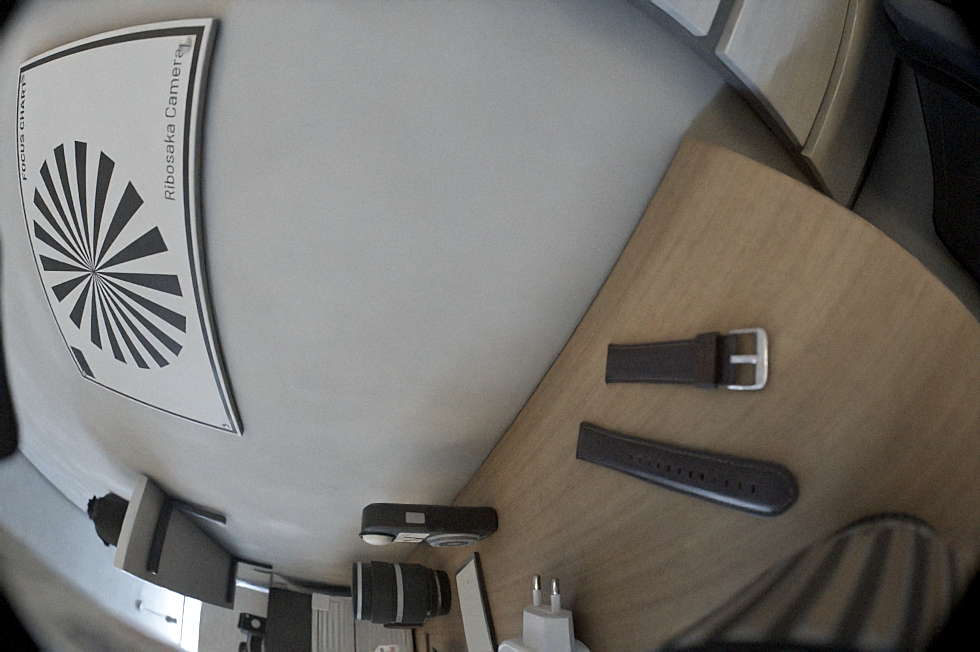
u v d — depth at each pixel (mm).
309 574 684
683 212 132
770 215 89
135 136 86
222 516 355
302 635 572
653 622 86
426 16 97
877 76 79
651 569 101
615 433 145
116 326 142
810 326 71
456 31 103
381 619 244
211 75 89
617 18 102
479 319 192
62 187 77
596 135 136
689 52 111
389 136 125
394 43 102
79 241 101
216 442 241
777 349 81
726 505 82
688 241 127
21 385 147
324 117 115
